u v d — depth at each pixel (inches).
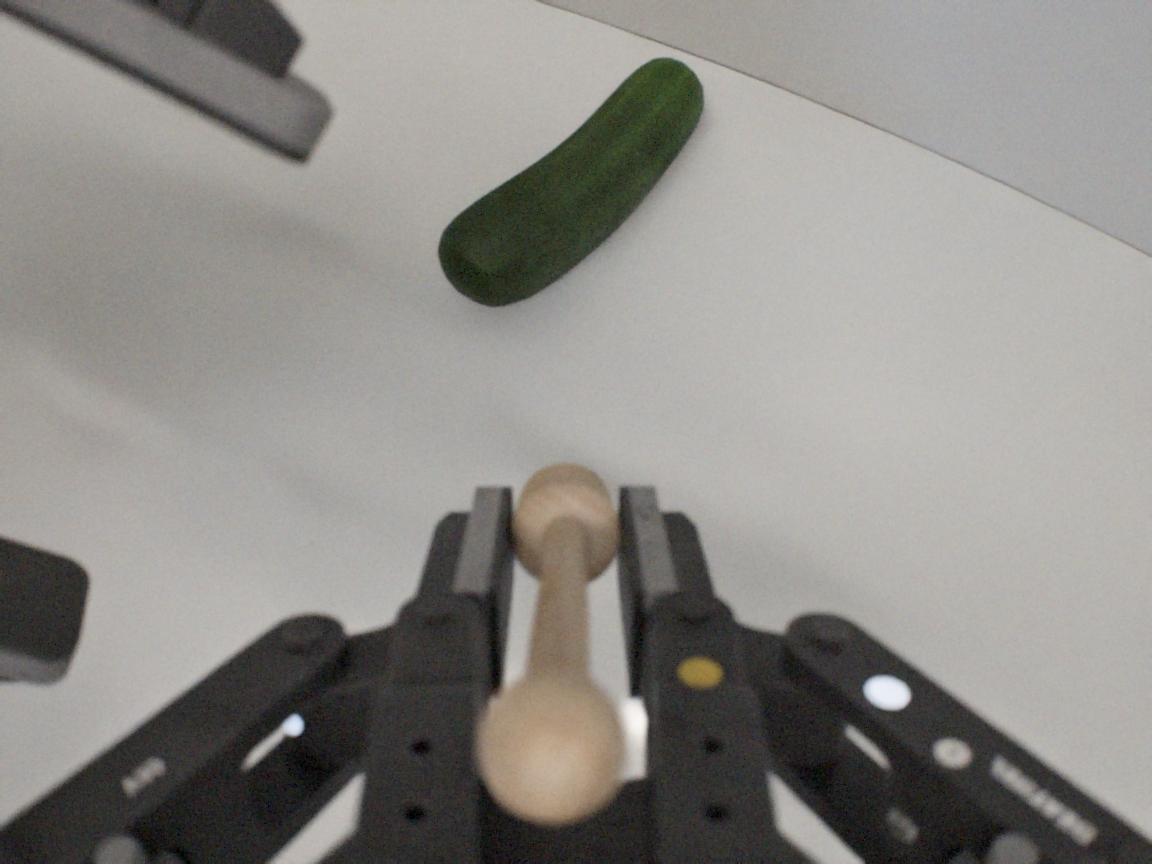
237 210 14.32
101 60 2.64
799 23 12.90
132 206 14.40
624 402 13.38
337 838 11.88
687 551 5.32
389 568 12.83
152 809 3.05
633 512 5.50
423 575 5.05
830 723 4.10
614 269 13.92
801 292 13.78
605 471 13.13
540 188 12.15
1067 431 13.15
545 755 2.23
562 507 5.52
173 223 14.30
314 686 3.92
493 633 4.77
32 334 13.86
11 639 3.79
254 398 13.50
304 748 4.17
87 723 12.28
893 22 11.92
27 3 2.44
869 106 14.05
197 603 12.73
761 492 13.01
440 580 5.00
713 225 14.08
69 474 13.25
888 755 3.54
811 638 4.15
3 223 14.42
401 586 12.76
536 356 13.59
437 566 5.15
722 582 12.70
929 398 13.32
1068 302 13.68
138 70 2.71
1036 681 12.22
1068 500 12.88
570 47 14.98
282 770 4.20
